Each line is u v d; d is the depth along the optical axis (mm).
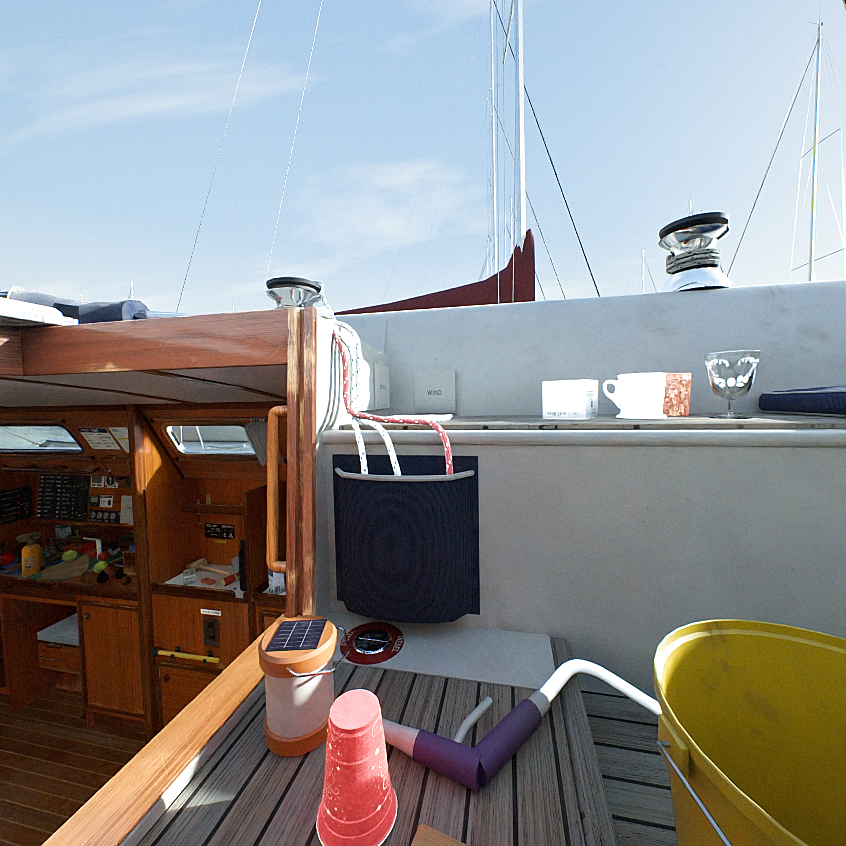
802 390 790
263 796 394
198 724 455
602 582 630
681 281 1010
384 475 632
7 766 1926
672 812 443
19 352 848
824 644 370
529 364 1018
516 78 4494
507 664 582
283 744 434
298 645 449
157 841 355
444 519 620
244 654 580
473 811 376
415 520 616
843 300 900
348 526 652
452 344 1082
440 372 1047
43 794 1784
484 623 676
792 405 773
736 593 589
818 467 557
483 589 673
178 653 1908
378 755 359
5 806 1733
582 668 554
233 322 736
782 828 206
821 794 364
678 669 372
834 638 366
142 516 1923
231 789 402
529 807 379
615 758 510
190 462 2099
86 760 1951
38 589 2128
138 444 1906
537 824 363
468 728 451
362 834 343
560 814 372
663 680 343
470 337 1076
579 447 627
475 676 558
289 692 433
